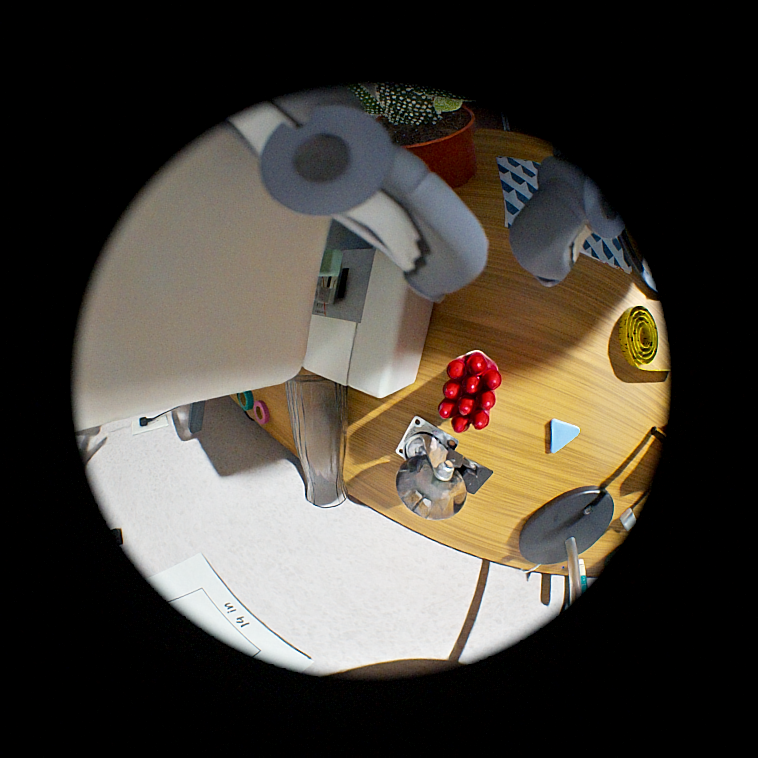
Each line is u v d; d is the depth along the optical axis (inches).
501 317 6.69
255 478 12.46
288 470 14.30
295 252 2.40
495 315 6.80
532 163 3.53
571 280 4.72
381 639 3.91
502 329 6.75
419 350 7.86
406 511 10.34
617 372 4.04
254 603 4.40
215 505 8.96
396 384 6.82
